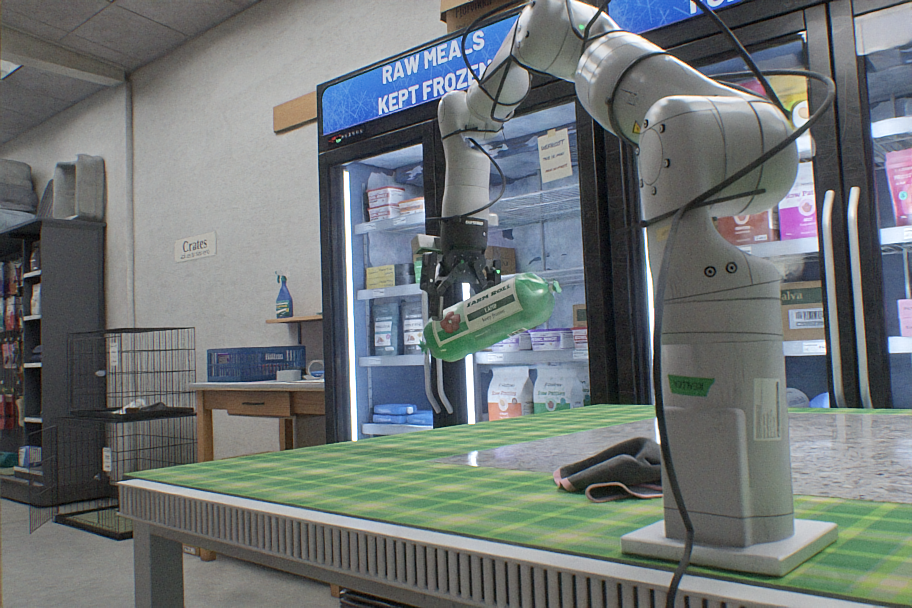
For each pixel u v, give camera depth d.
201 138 5.102
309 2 4.392
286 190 4.485
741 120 0.574
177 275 5.256
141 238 5.599
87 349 5.779
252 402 3.643
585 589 0.561
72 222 5.761
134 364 5.618
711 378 0.561
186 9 4.838
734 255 0.562
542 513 0.745
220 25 4.990
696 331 0.568
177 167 5.293
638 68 0.725
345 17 4.185
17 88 6.146
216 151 4.979
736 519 0.544
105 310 5.945
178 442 5.198
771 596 0.485
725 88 0.657
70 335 5.694
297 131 4.432
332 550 0.754
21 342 6.514
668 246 0.507
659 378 0.445
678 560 0.558
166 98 5.417
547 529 0.679
